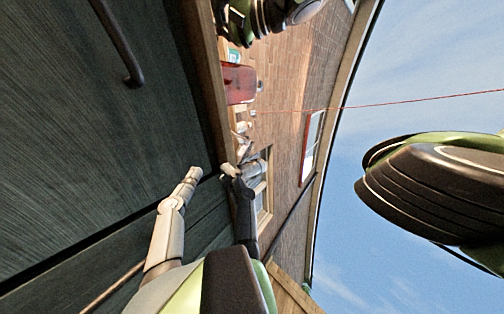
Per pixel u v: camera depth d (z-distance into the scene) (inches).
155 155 8.80
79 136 6.74
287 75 61.56
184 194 5.56
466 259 9.27
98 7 5.56
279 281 81.91
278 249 112.88
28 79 5.94
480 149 9.92
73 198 7.10
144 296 3.23
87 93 6.67
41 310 7.73
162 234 4.33
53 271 7.50
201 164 11.52
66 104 6.41
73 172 6.88
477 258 8.57
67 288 8.00
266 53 47.30
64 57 6.27
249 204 5.17
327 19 78.17
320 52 83.77
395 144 12.14
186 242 12.37
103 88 6.92
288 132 78.55
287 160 88.29
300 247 197.83
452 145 9.88
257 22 12.00
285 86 62.71
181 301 3.02
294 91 71.38
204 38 8.90
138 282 10.29
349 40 118.41
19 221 6.52
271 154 70.81
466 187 7.60
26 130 6.07
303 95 81.93
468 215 7.93
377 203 9.94
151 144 8.52
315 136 126.84
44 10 6.02
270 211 91.60
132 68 6.20
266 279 3.72
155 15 7.86
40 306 7.66
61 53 6.23
